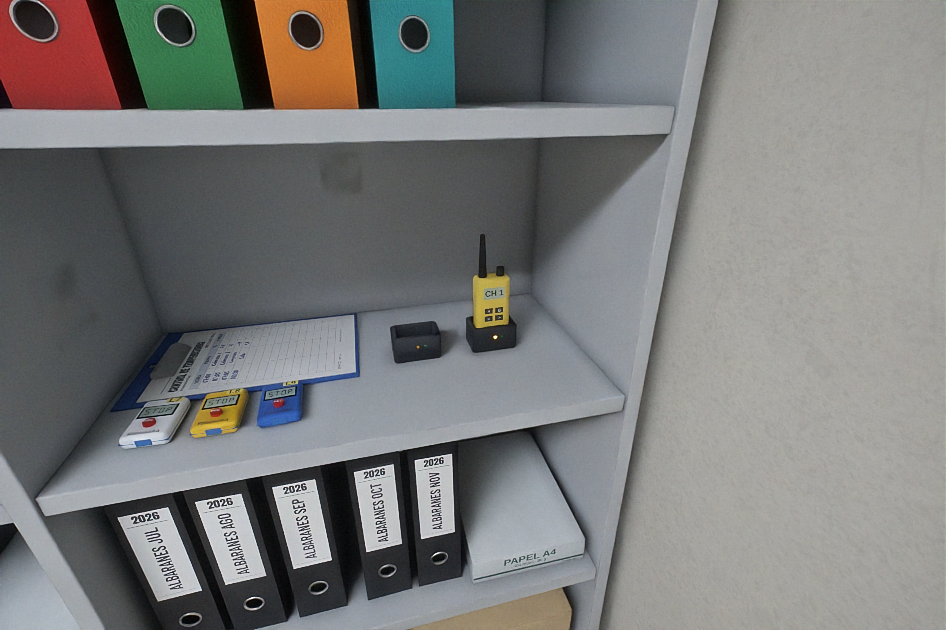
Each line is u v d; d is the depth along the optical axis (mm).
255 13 551
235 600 693
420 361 737
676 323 640
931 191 343
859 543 426
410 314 895
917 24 341
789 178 451
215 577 665
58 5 354
